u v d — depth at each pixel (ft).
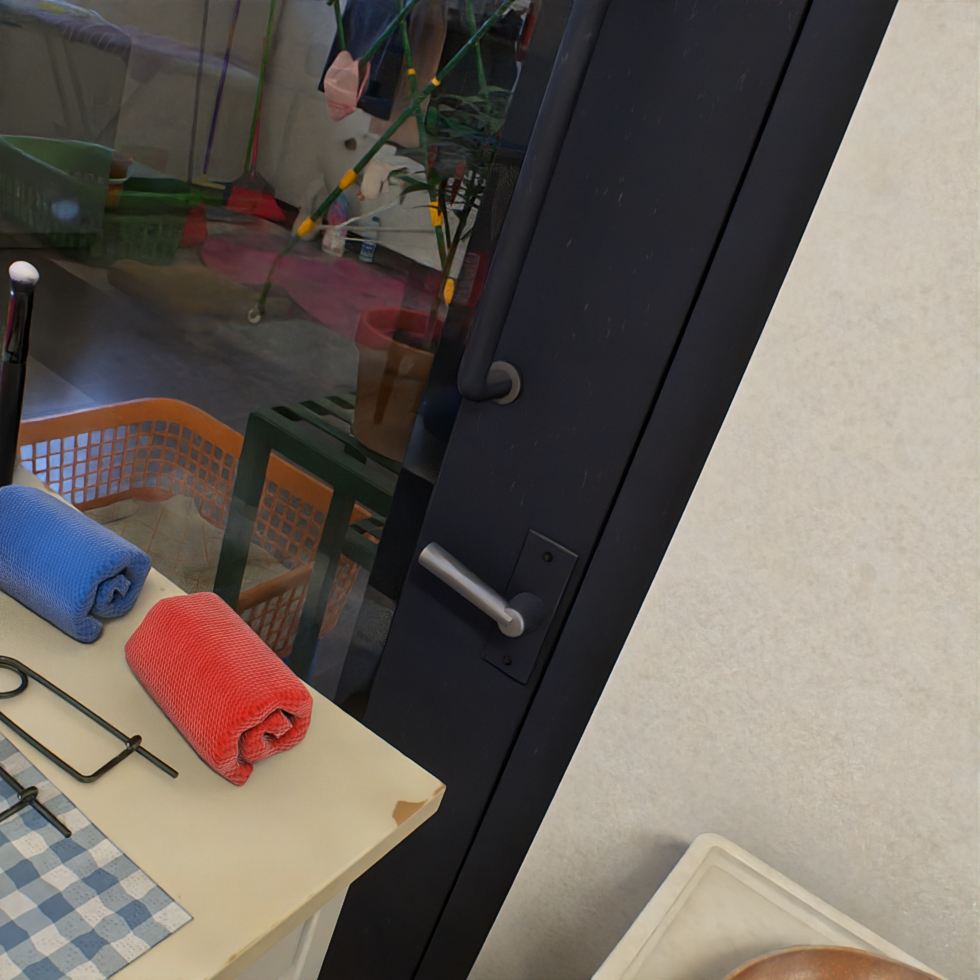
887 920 1.354
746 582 1.367
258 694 1.221
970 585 1.199
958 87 1.081
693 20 1.334
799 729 1.369
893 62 1.114
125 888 1.066
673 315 1.451
